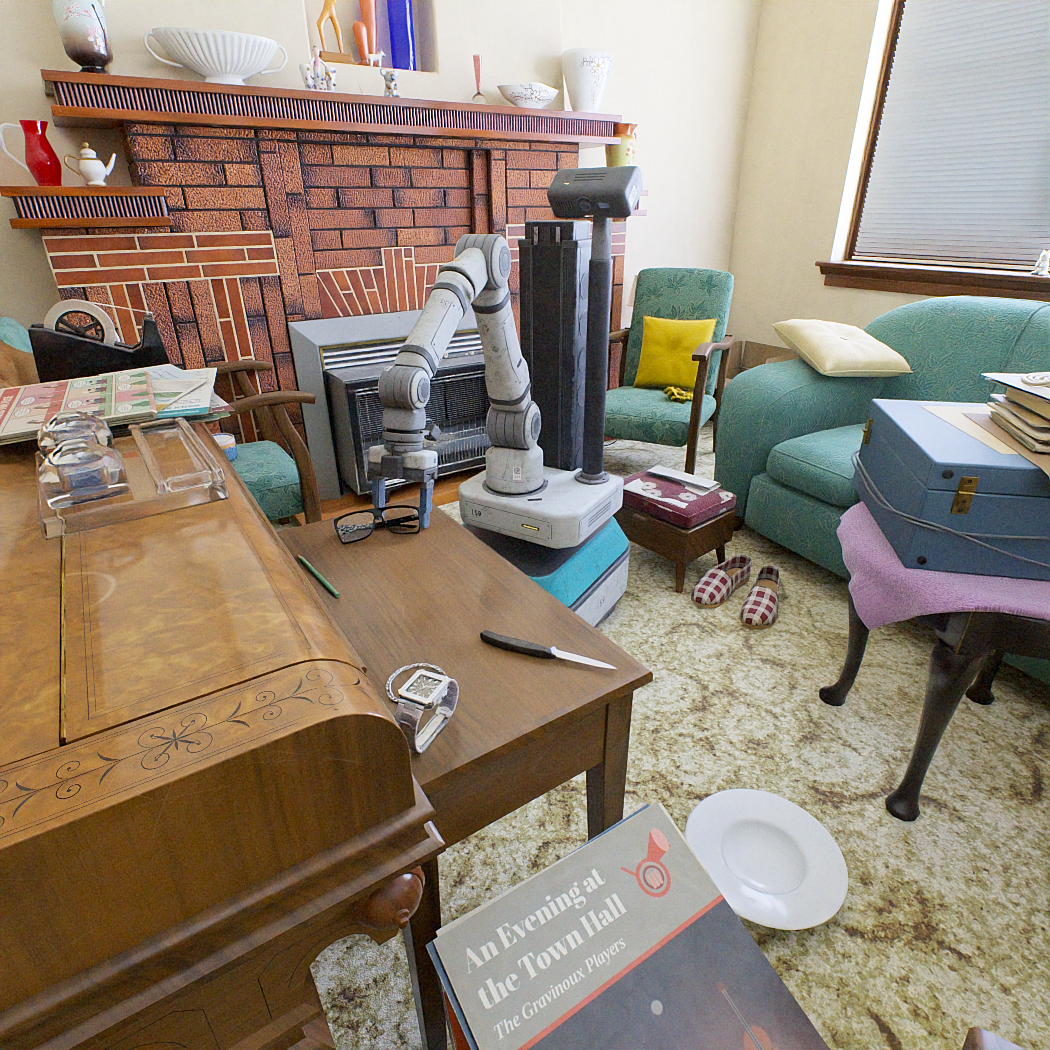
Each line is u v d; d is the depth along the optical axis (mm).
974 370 1962
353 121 2045
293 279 2153
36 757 371
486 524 1581
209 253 1995
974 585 1035
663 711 1499
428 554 1054
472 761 663
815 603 1899
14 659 451
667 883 747
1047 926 1047
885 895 1096
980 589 1024
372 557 1046
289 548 1076
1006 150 2478
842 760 1363
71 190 1720
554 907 708
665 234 3218
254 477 1896
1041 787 1296
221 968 409
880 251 2958
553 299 1543
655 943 700
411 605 919
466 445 2573
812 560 1952
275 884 417
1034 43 2337
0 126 1700
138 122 1787
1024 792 1285
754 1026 661
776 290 3329
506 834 1209
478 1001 634
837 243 3030
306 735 393
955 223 2686
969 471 993
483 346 1382
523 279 1565
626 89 2809
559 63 2504
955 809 1250
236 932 417
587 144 2553
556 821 1234
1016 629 1027
